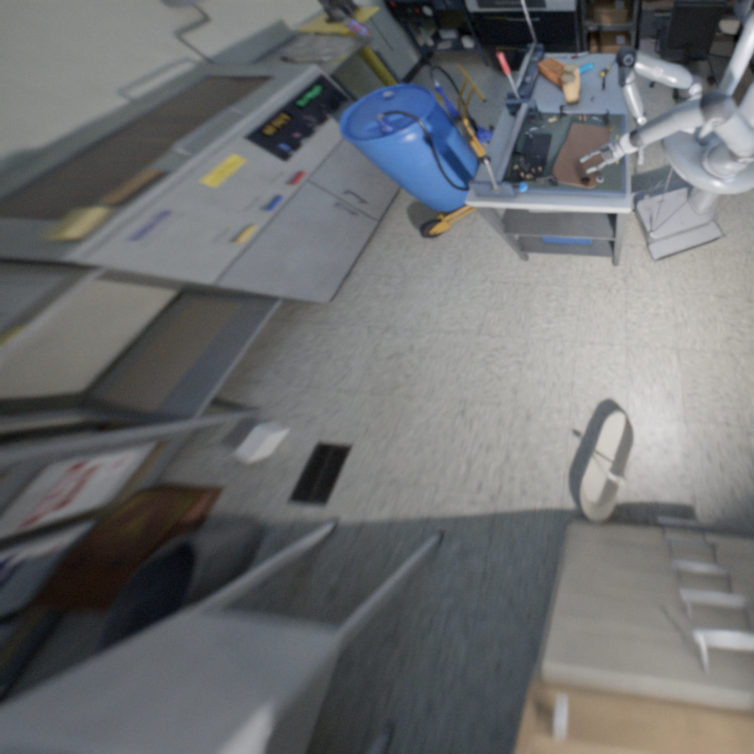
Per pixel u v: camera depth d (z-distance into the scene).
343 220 1.689
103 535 1.046
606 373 1.428
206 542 0.987
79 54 1.206
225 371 1.244
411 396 1.392
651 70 1.059
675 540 0.910
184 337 1.331
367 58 2.289
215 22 1.612
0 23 1.049
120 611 0.901
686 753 0.454
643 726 0.483
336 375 1.456
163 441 1.243
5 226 0.904
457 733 0.868
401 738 0.865
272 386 1.435
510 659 0.942
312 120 1.473
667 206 1.796
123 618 0.901
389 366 1.474
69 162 1.106
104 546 1.022
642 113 1.176
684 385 1.388
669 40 2.337
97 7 1.244
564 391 1.387
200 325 1.363
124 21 1.313
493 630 0.978
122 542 1.030
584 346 1.505
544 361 1.468
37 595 0.948
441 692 0.910
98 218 0.902
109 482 1.123
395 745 0.859
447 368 1.461
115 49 1.292
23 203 1.052
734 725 0.493
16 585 0.949
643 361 1.455
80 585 0.959
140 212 0.959
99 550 1.013
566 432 1.293
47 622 0.979
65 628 1.005
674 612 0.704
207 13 1.579
